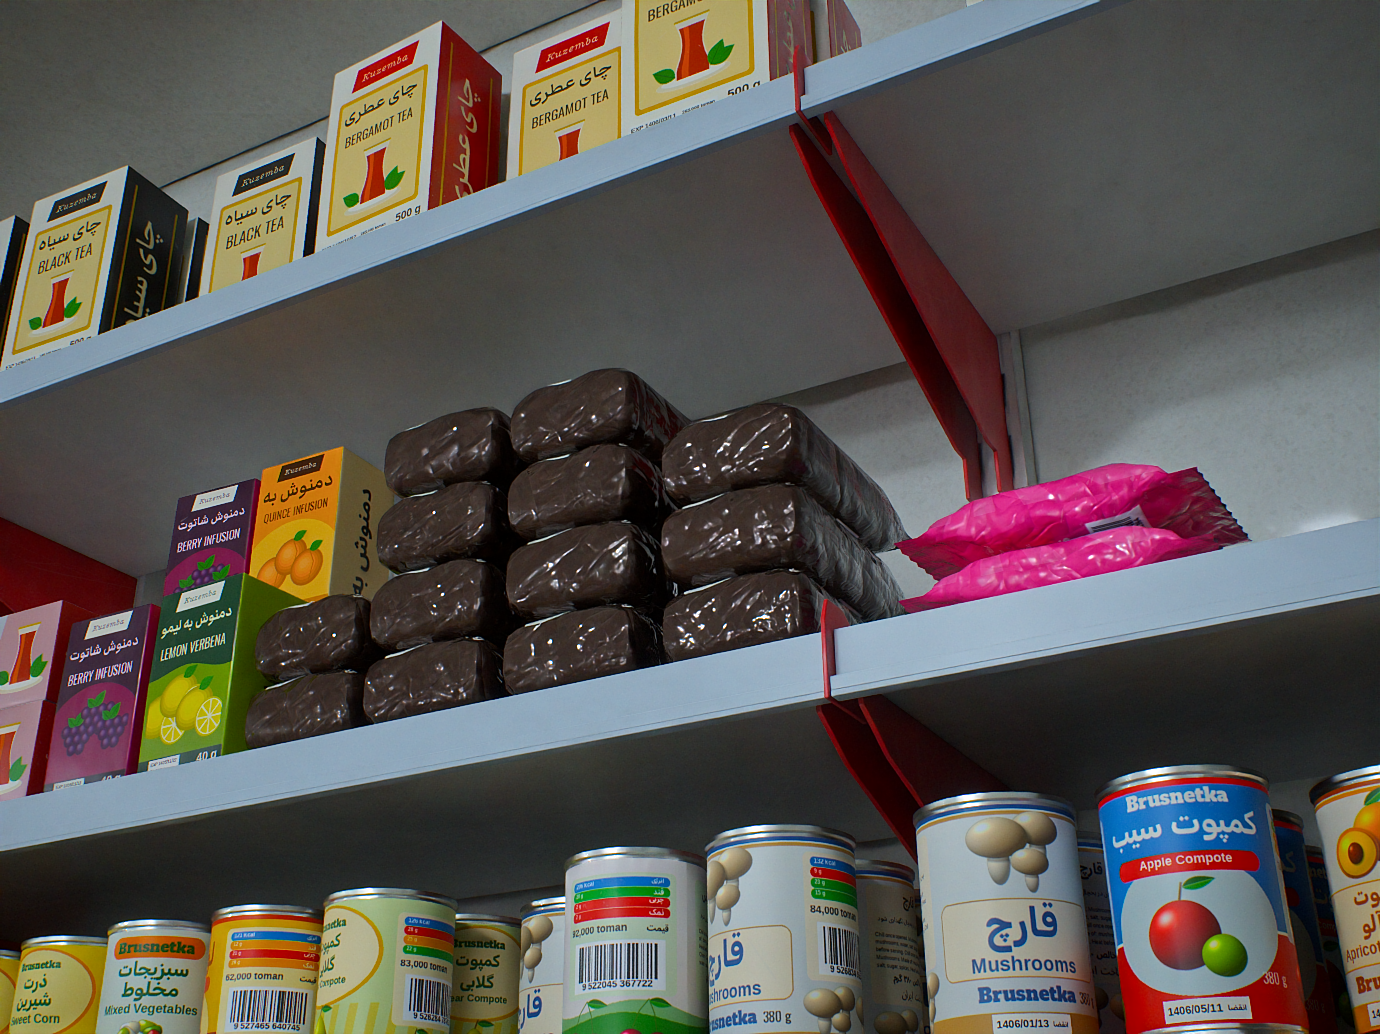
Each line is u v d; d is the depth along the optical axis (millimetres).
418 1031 841
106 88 1634
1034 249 1037
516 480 914
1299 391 1035
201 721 967
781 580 803
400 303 1087
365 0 1526
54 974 962
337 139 1135
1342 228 1020
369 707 901
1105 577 705
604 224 1008
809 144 930
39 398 1197
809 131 929
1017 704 789
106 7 1531
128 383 1179
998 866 693
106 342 1156
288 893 1150
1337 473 1002
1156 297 1114
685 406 1218
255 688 984
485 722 847
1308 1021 695
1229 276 1092
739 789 920
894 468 1166
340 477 1103
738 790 922
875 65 890
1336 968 776
